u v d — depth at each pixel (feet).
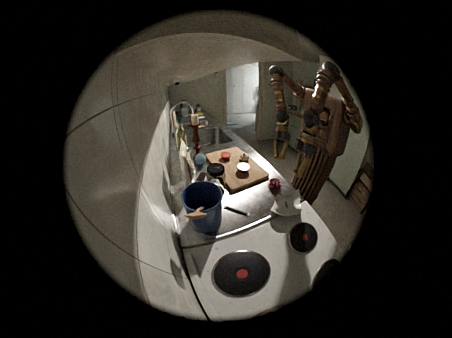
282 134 1.821
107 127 0.333
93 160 0.235
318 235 1.114
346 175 4.240
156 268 0.417
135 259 0.293
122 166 0.467
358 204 3.274
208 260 1.102
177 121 2.252
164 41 0.319
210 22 0.264
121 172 0.446
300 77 6.991
